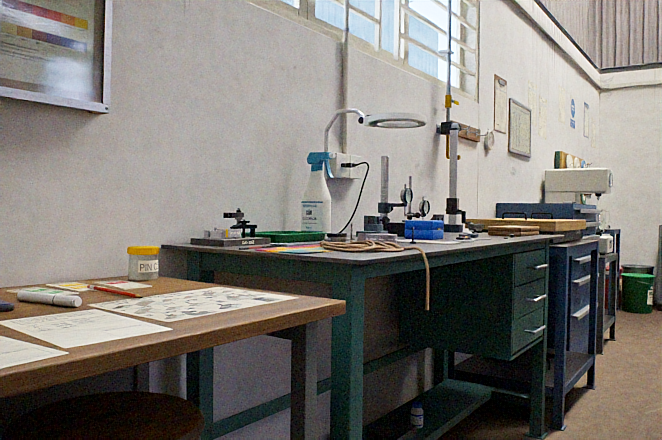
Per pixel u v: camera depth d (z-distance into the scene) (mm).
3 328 738
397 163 2408
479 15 3161
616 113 6007
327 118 1988
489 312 2041
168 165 1432
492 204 3375
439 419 2111
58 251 1198
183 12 1458
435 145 2711
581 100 5348
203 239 1403
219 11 1561
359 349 1164
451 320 2125
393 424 1977
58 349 638
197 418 918
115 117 1304
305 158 1891
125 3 1317
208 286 1178
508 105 3584
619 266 5459
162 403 985
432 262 1451
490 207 3347
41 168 1164
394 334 2418
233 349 1633
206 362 1414
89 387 1199
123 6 1313
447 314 2134
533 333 2082
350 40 2114
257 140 1698
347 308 1142
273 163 1760
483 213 3254
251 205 1683
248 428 1690
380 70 2278
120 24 1308
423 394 2400
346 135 2051
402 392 2490
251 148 1678
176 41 1442
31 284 1151
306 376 1007
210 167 1548
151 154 1389
